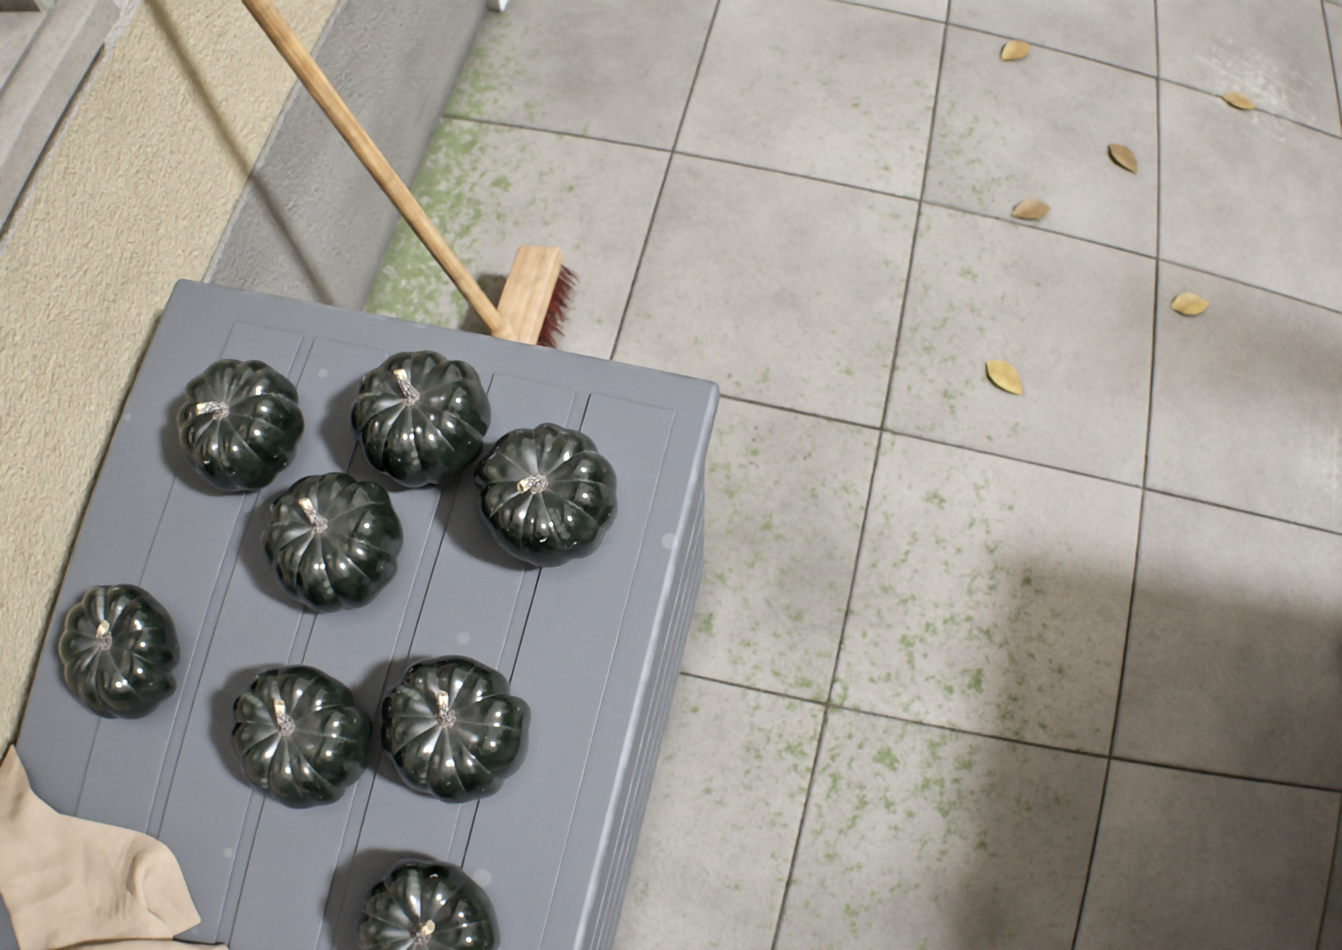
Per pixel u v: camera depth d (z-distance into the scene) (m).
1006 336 1.683
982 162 1.794
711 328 1.688
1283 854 1.405
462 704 0.826
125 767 0.880
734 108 1.829
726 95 1.838
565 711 0.902
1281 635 1.518
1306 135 1.833
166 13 0.991
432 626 0.926
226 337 1.023
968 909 1.399
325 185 1.467
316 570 0.860
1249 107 1.844
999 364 1.662
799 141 1.805
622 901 1.325
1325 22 1.946
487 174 1.788
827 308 1.699
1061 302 1.704
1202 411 1.640
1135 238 1.745
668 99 1.836
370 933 0.763
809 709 1.496
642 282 1.716
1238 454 1.616
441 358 0.935
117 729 0.892
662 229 1.747
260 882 0.850
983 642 1.524
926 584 1.553
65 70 0.803
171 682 0.864
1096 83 1.859
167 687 0.858
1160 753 1.464
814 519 1.587
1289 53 1.904
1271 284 1.720
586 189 1.775
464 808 0.877
